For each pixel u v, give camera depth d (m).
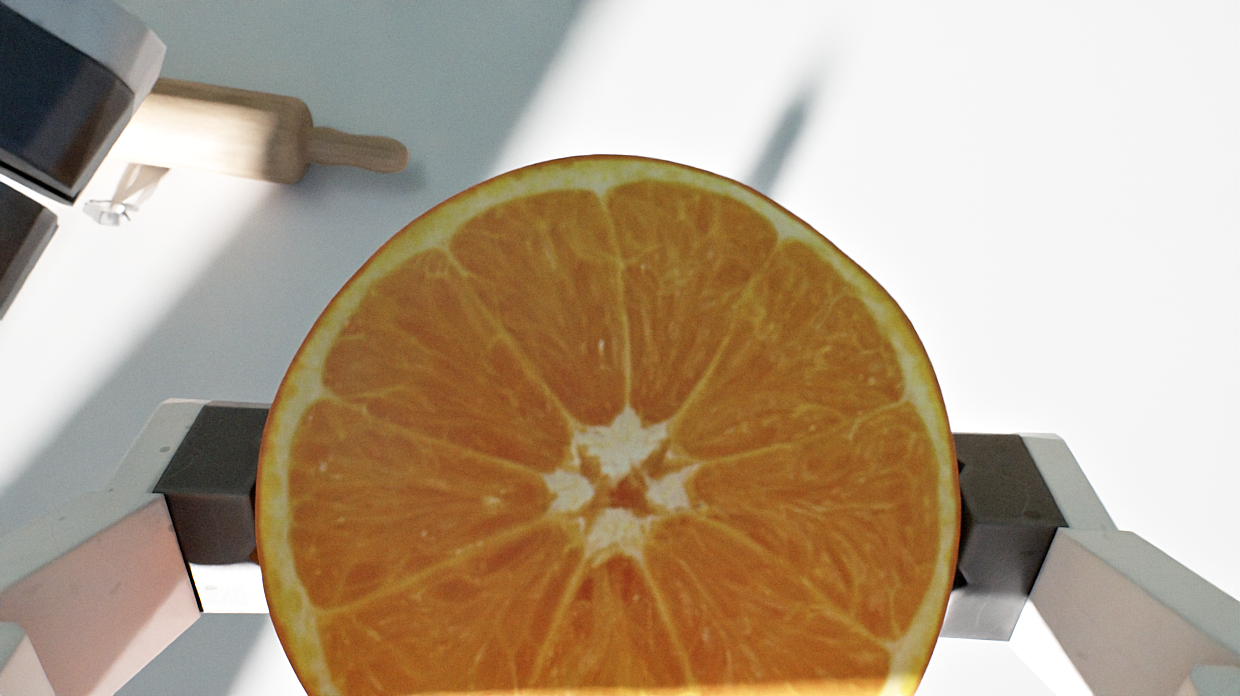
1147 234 0.486
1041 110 0.500
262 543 0.093
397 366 0.096
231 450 0.098
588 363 0.096
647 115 0.487
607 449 0.096
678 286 0.097
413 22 0.493
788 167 0.485
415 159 0.475
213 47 0.484
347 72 0.484
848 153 0.488
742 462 0.096
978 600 0.100
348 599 0.093
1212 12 0.519
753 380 0.097
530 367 0.096
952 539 0.097
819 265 0.099
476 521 0.095
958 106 0.498
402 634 0.093
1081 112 0.500
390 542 0.094
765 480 0.096
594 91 0.489
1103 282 0.479
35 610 0.084
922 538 0.097
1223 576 0.447
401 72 0.486
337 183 0.470
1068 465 0.102
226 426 0.101
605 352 0.096
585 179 0.098
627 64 0.494
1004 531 0.095
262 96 0.439
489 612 0.094
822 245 0.099
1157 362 0.470
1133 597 0.088
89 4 0.073
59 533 0.087
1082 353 0.469
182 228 0.461
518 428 0.096
